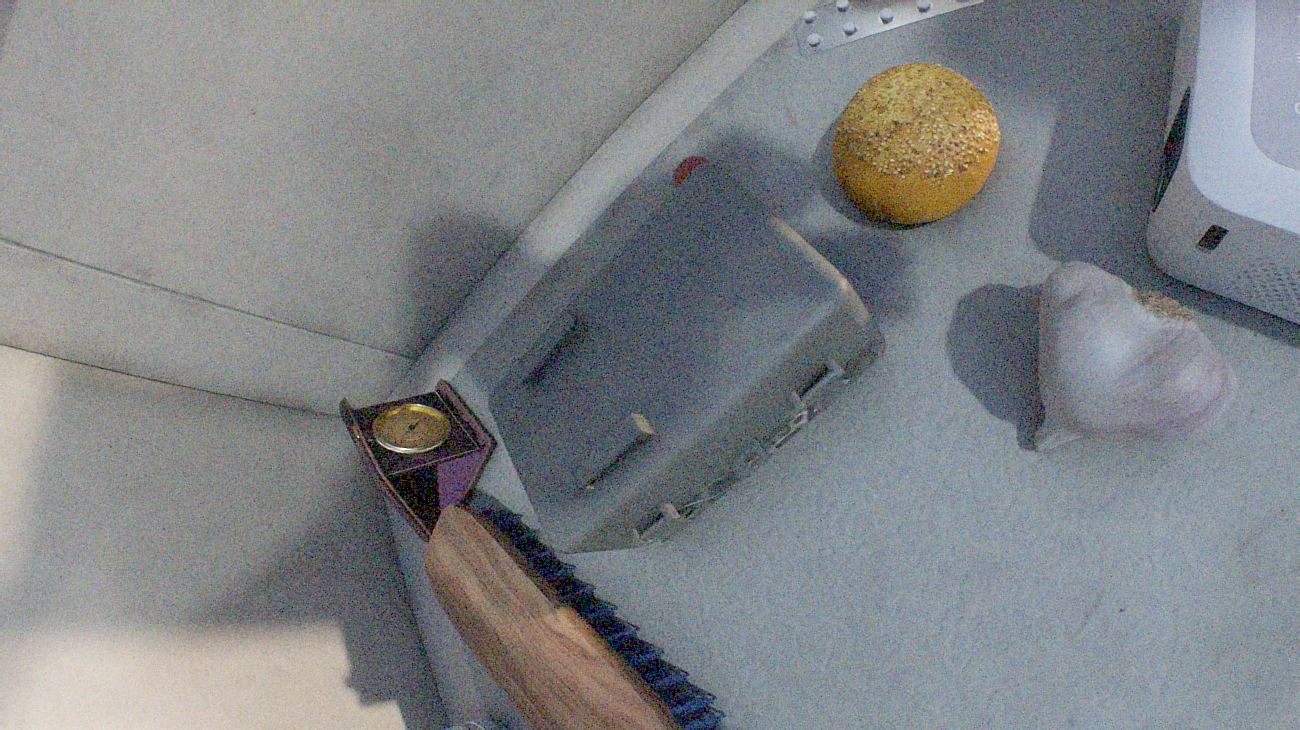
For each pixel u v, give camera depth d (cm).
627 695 18.9
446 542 27.2
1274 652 9.1
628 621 24.2
